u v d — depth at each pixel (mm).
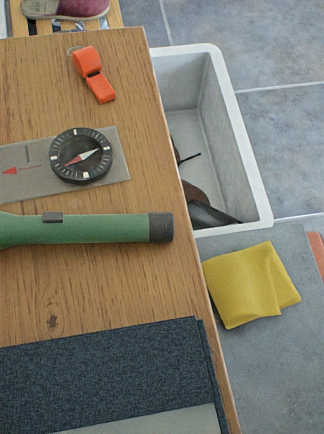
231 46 2522
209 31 2556
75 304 442
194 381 401
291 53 2526
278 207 2153
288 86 2438
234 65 2471
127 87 545
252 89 2417
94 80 534
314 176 2229
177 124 1542
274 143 2291
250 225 1172
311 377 974
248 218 1259
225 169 1386
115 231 449
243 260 1035
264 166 2236
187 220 482
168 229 453
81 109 529
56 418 383
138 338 412
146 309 443
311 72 2482
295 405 950
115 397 392
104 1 1750
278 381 967
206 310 446
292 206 2159
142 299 447
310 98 2413
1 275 449
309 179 2221
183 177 1464
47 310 438
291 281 1051
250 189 1220
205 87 1468
